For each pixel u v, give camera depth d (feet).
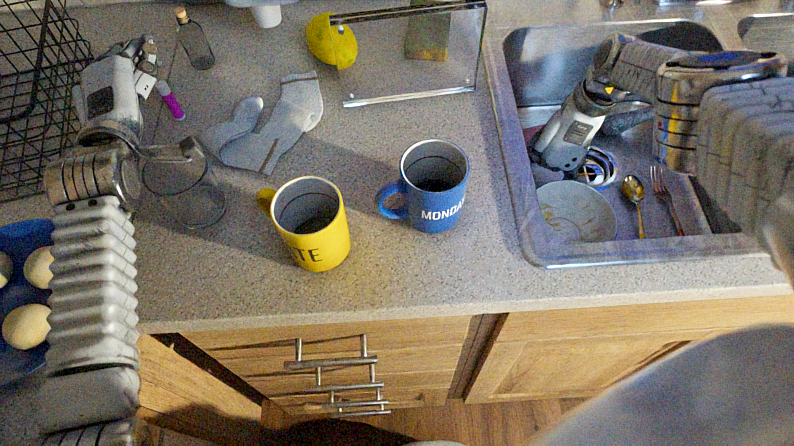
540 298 1.949
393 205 2.185
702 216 2.807
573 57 2.935
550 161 2.642
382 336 2.403
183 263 2.070
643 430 0.340
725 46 2.619
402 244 2.086
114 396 1.246
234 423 3.623
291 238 1.776
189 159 1.712
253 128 2.431
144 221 2.179
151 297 1.997
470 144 2.344
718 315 2.411
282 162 2.321
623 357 3.075
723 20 2.723
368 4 2.884
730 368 0.372
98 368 1.297
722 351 0.416
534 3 2.836
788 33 2.859
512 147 2.317
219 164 2.326
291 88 2.543
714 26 2.700
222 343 2.364
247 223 2.159
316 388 2.762
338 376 3.101
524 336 2.537
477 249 2.065
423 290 1.980
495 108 2.437
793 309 2.396
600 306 2.194
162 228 2.158
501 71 2.569
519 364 3.153
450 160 2.023
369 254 2.067
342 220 1.847
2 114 2.529
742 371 0.357
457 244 2.079
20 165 2.333
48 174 1.512
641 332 2.636
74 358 1.280
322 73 2.609
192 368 2.965
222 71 2.638
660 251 2.025
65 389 1.232
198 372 3.048
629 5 2.806
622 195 2.914
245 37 2.770
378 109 2.471
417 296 1.968
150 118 2.484
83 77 1.910
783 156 0.819
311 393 3.482
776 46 2.940
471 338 2.740
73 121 2.490
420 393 3.698
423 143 1.958
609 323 2.423
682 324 2.509
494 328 2.603
